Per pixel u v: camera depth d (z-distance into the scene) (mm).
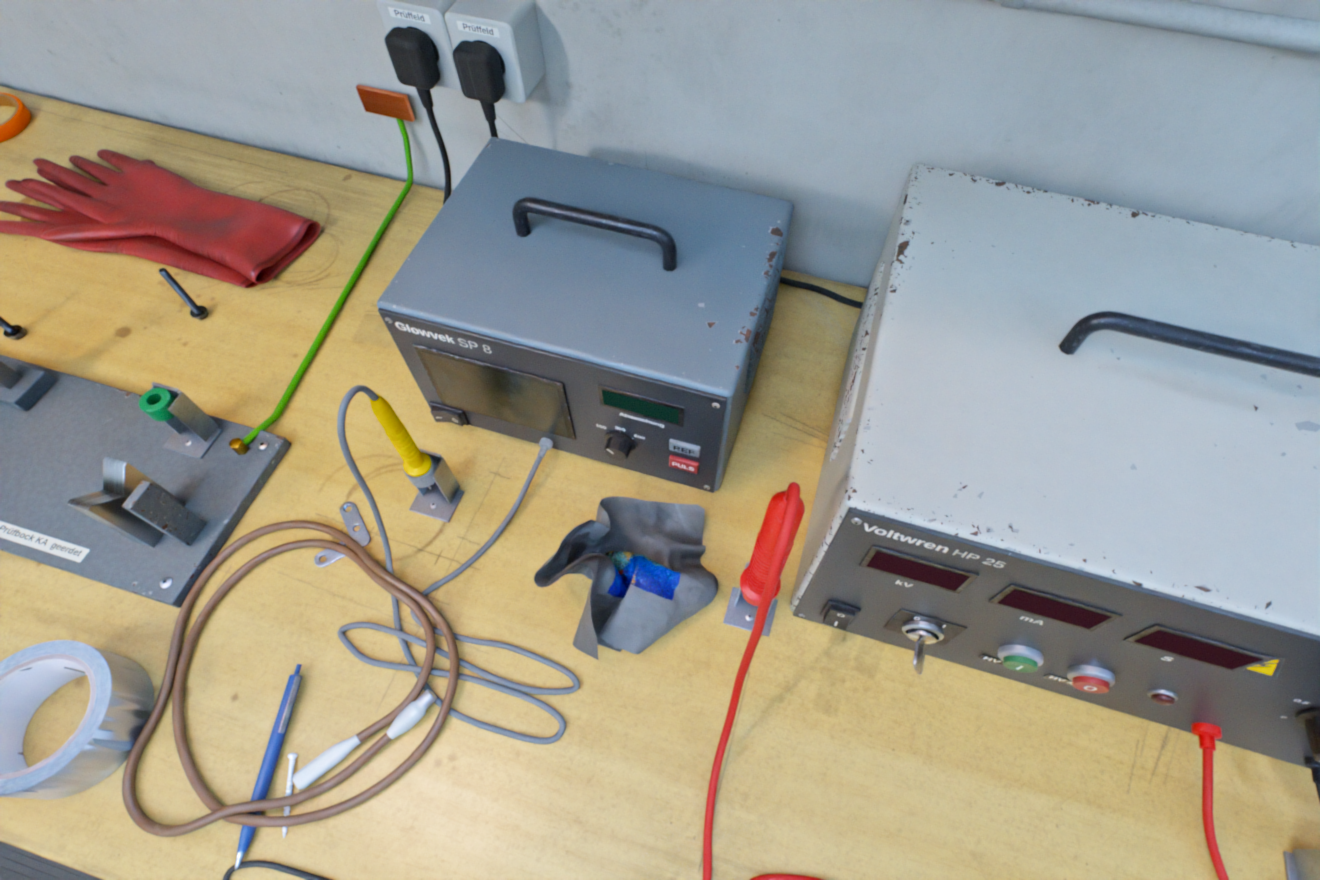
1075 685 496
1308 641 371
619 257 565
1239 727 499
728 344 523
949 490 403
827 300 765
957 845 506
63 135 877
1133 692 503
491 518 628
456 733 537
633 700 552
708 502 640
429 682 556
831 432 646
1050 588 406
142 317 735
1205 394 441
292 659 562
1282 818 519
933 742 541
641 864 496
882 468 409
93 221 796
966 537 392
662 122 698
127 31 805
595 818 510
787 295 768
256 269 737
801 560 589
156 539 592
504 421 635
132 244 767
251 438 644
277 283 762
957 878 495
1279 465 416
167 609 580
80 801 509
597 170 617
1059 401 436
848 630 569
